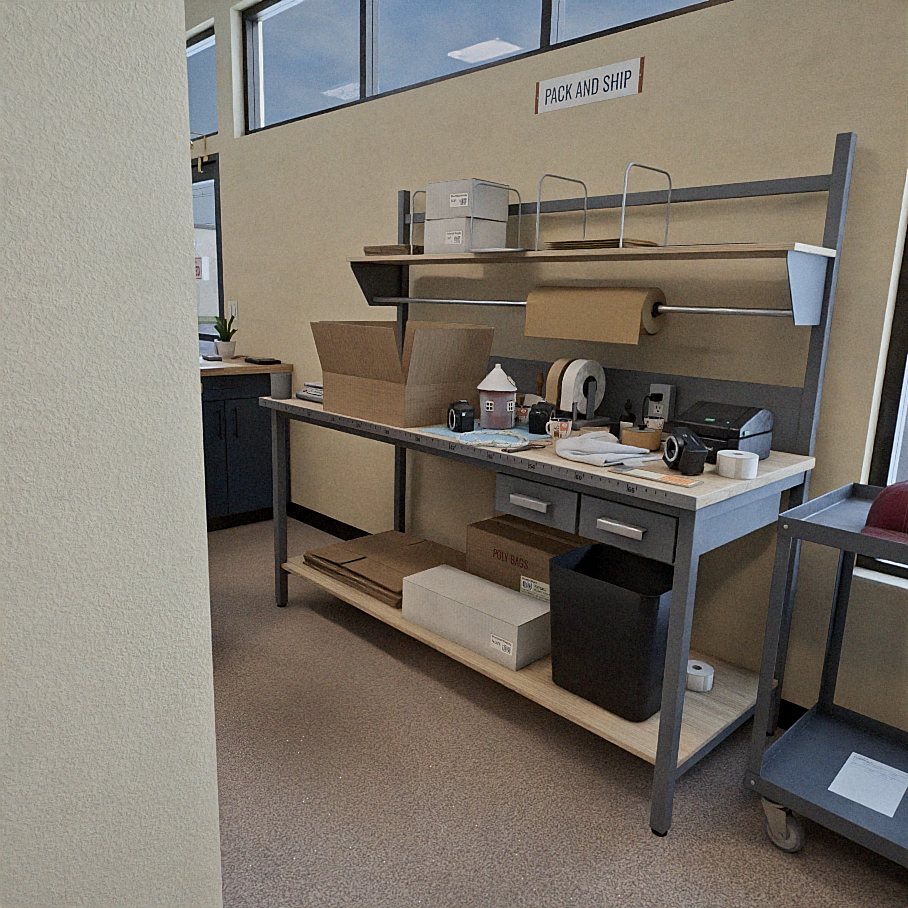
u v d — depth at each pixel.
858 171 1.971
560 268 2.719
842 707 2.090
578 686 2.085
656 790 1.814
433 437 2.188
